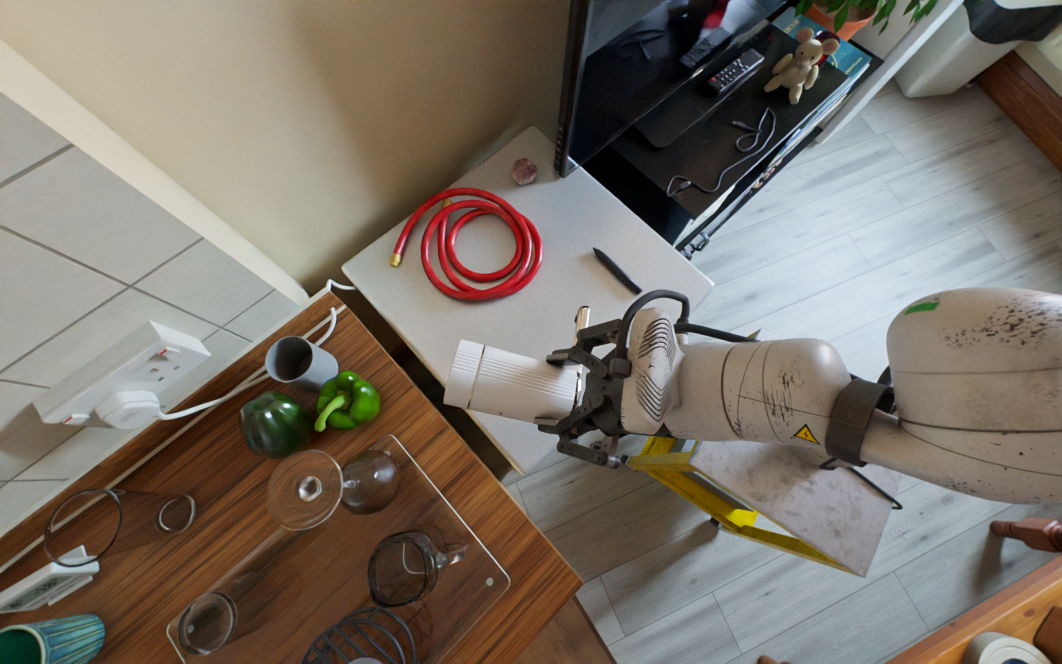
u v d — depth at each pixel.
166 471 0.682
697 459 0.922
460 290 0.865
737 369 0.284
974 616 1.156
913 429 0.222
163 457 0.689
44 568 0.579
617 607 1.425
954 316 0.203
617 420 0.371
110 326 0.489
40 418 0.511
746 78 1.106
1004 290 0.202
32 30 0.406
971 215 1.935
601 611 1.420
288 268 0.870
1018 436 0.188
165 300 0.516
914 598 1.451
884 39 1.578
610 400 0.385
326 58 0.620
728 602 1.436
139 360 0.511
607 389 0.392
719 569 1.466
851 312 1.775
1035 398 0.186
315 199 0.791
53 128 0.336
